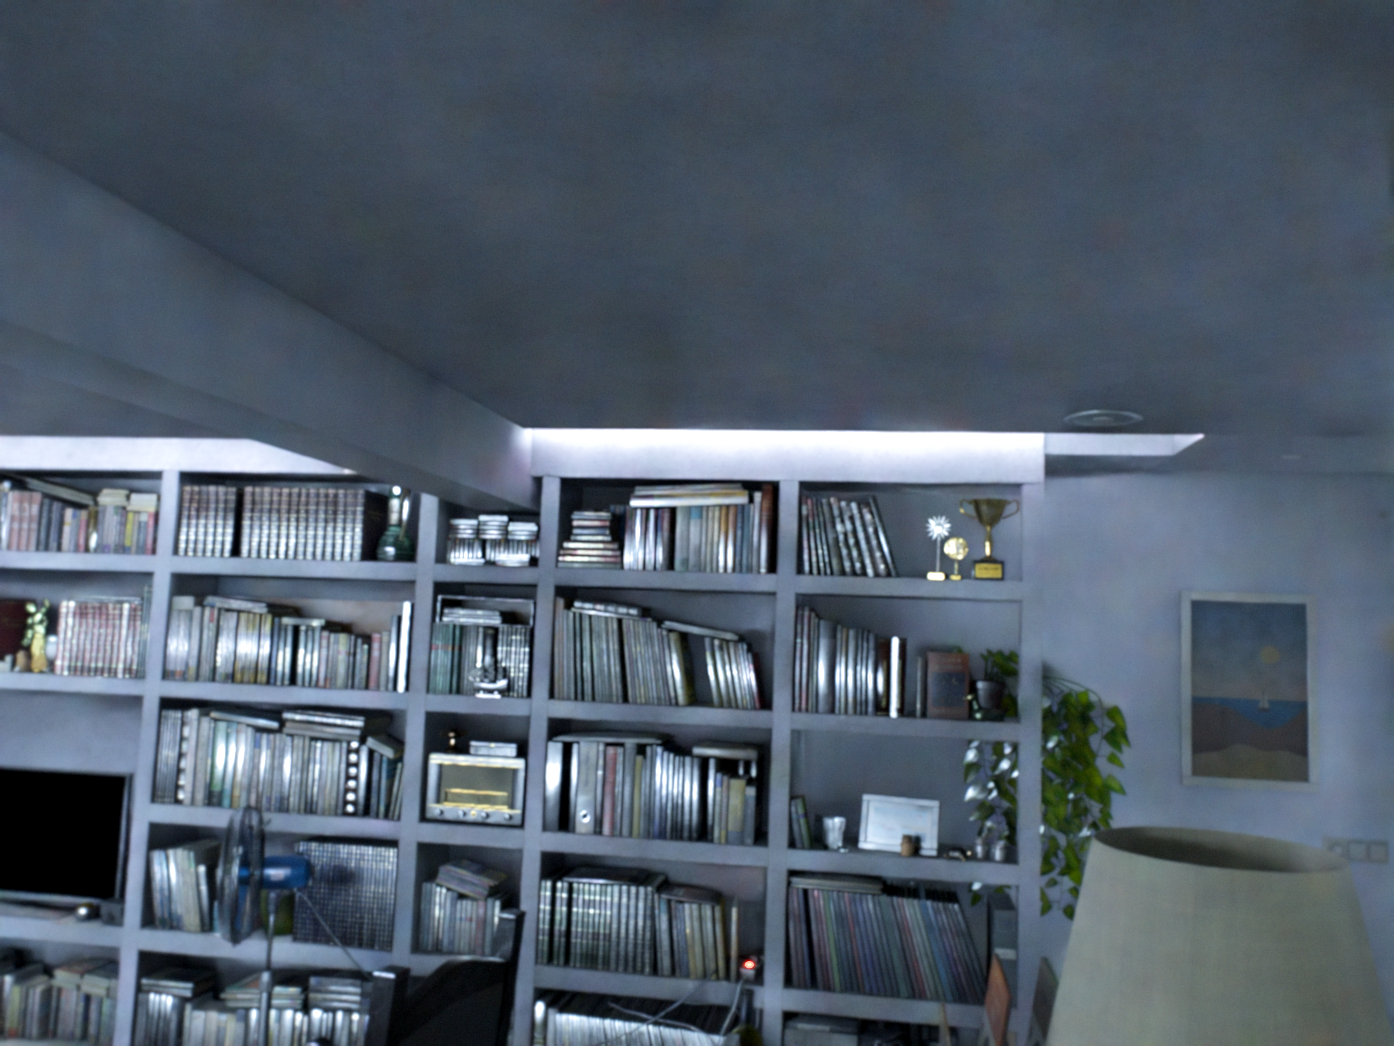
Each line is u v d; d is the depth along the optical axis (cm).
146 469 435.2
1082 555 440.2
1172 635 431.7
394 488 424.1
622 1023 383.6
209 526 430.3
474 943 401.2
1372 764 415.6
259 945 407.4
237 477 448.9
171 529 430.7
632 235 197.7
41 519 442.1
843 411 346.5
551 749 398.7
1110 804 397.2
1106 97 141.2
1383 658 418.7
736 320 249.4
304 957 404.2
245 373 227.8
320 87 146.7
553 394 337.8
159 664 425.6
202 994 442.5
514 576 406.4
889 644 383.6
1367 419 328.4
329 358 261.7
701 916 386.0
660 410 356.2
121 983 414.5
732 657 391.9
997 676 400.1
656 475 401.6
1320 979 110.1
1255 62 131.4
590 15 126.8
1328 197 169.5
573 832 394.1
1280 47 127.9
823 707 385.3
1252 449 384.7
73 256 179.4
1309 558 426.6
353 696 411.6
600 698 397.9
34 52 140.3
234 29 132.9
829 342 265.1
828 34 128.9
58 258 176.2
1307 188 166.5
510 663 408.9
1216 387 295.5
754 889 412.1
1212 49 128.9
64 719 464.9
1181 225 183.0
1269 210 175.4
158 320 200.5
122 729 460.1
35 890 435.2
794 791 405.7
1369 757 416.0
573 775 396.2
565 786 404.8
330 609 449.1
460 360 298.1
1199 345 255.2
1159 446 403.3
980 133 152.6
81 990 428.3
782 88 142.1
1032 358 272.7
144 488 470.1
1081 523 441.6
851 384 308.7
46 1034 431.1
